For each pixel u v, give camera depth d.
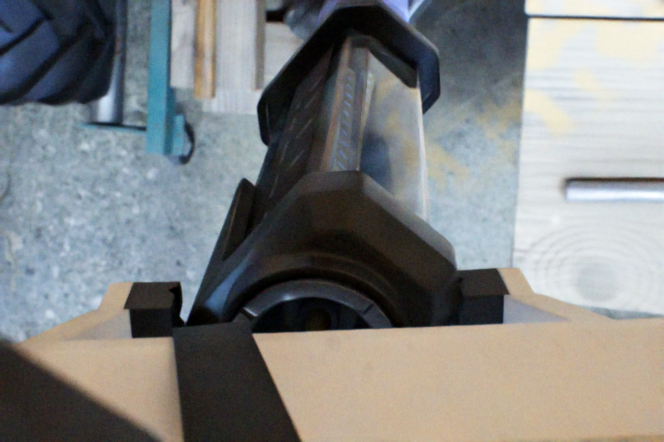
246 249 0.199
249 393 0.124
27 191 1.975
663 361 0.150
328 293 0.182
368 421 0.136
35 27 1.377
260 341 0.160
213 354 0.146
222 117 1.825
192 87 1.541
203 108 1.682
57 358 0.156
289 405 0.141
